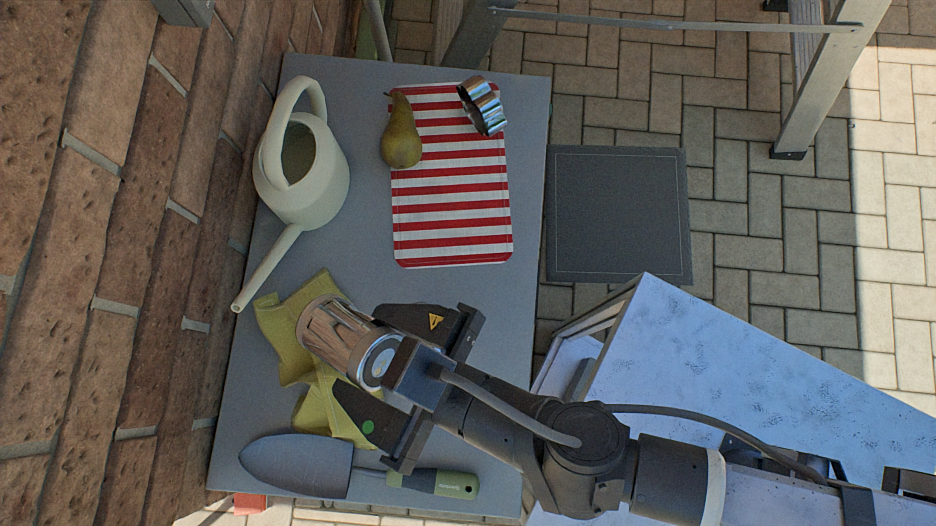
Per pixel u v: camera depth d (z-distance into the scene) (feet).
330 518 5.144
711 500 1.344
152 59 1.946
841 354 5.513
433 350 1.460
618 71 6.127
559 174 5.836
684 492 1.359
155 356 2.110
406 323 1.775
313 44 3.625
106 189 1.738
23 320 1.478
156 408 2.158
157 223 2.047
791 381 2.755
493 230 2.863
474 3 3.998
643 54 6.158
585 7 6.267
